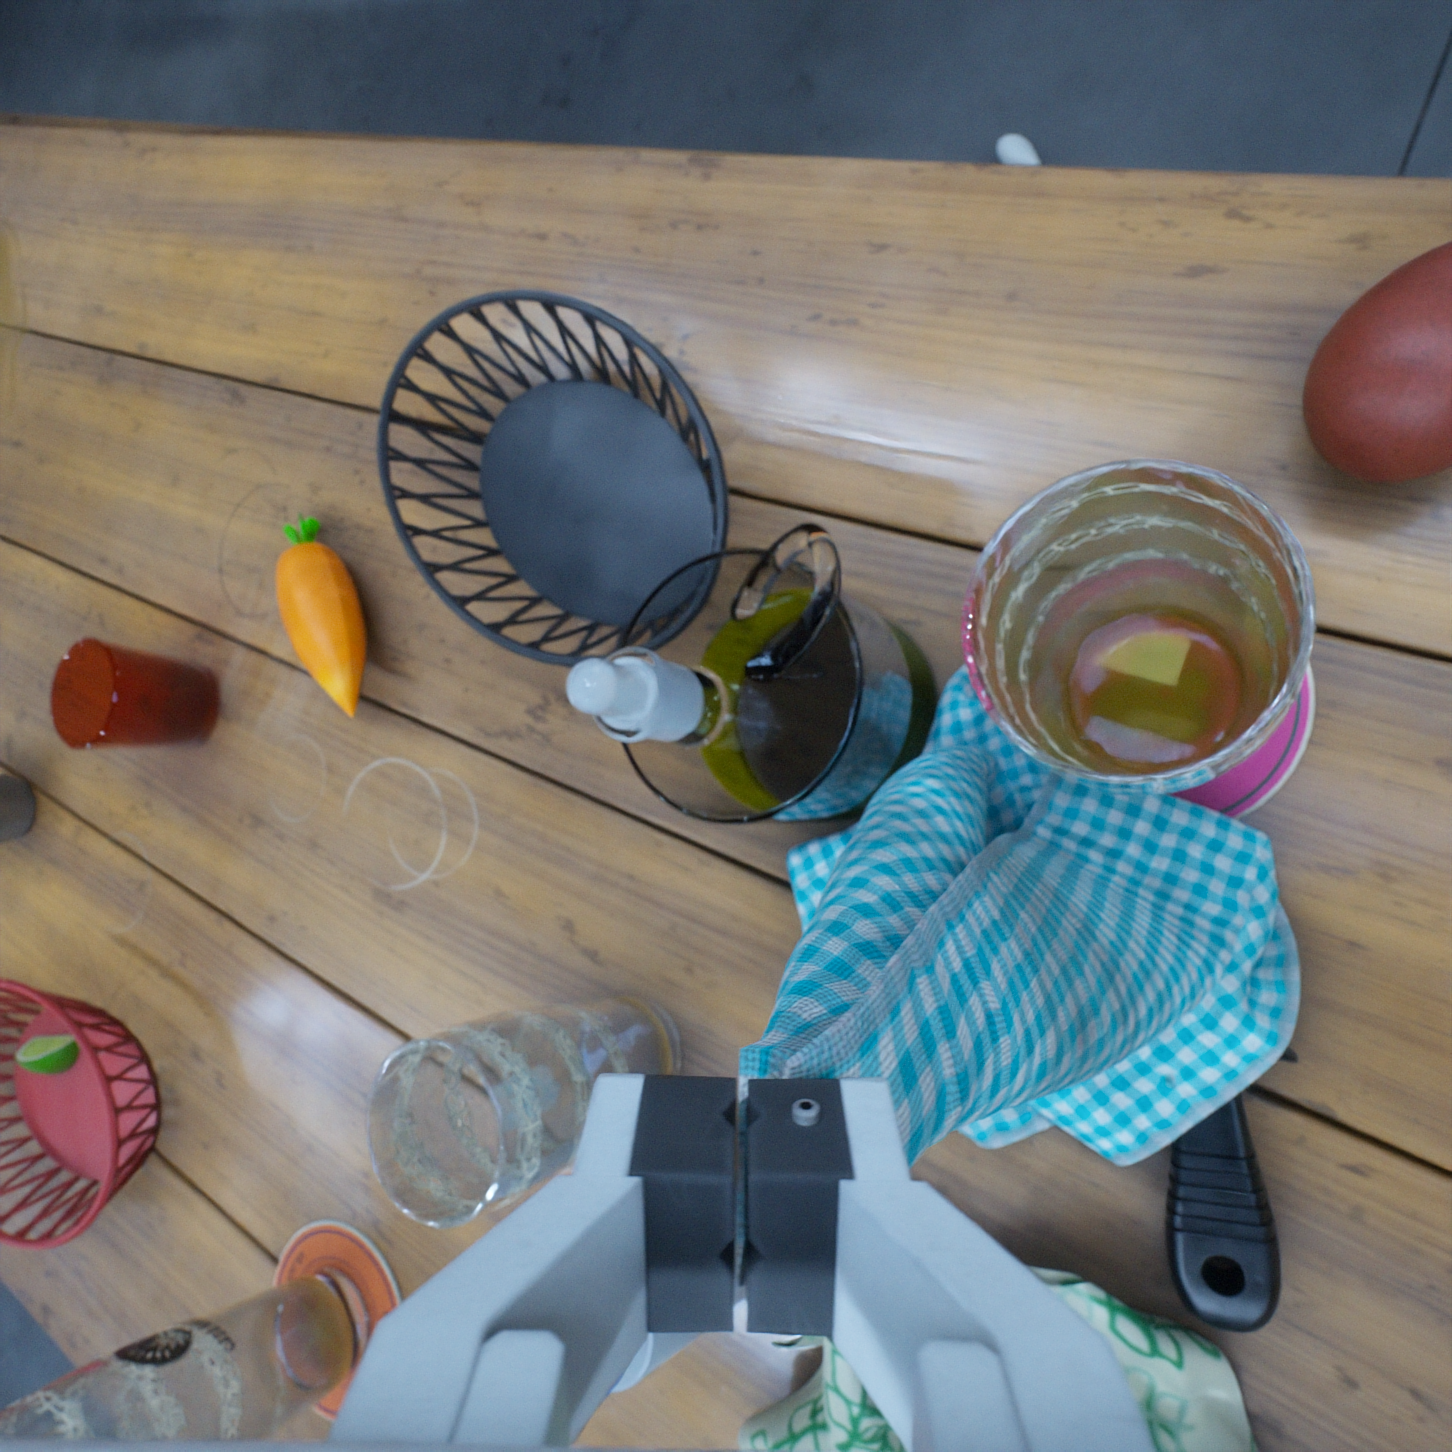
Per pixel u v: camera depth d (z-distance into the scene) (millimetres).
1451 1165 301
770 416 434
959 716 356
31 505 713
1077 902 243
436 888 501
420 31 1658
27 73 2266
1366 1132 312
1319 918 322
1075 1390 62
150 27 2044
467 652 504
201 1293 558
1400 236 328
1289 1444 314
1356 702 322
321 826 544
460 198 535
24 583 709
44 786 675
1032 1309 68
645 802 447
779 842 415
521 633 489
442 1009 492
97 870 638
